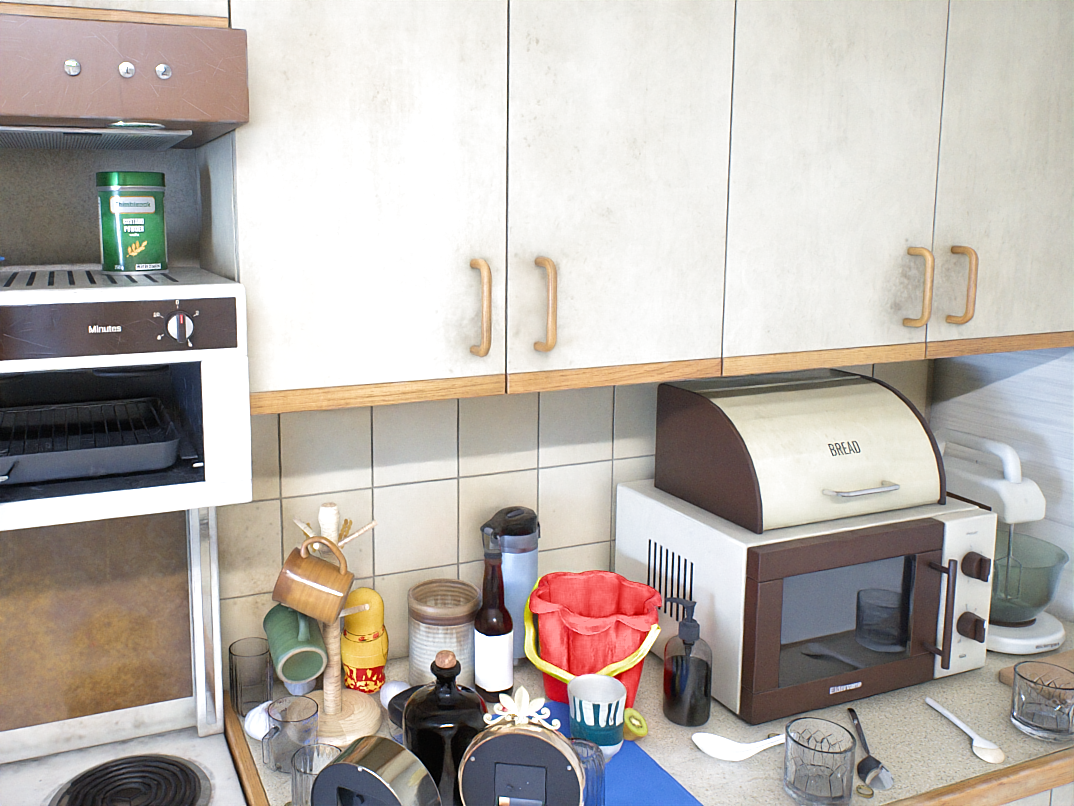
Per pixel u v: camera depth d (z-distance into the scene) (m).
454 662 1.134
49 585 1.299
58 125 0.984
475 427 1.576
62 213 1.311
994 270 1.532
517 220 1.210
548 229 1.228
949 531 1.439
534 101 1.198
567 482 1.655
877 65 1.391
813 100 1.357
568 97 1.214
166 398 1.325
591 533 1.687
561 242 1.237
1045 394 1.728
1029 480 1.619
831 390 1.566
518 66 1.184
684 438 1.530
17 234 1.294
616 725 1.255
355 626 1.441
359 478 1.512
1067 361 1.687
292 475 1.471
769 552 1.315
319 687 1.487
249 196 1.083
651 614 1.360
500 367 1.227
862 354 1.448
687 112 1.282
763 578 1.316
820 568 1.352
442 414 1.551
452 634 1.432
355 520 1.519
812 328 1.409
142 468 1.045
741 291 1.353
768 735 1.333
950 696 1.446
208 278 1.105
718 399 1.490
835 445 1.456
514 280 1.219
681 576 1.482
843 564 1.368
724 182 1.318
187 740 1.366
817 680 1.378
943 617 1.458
